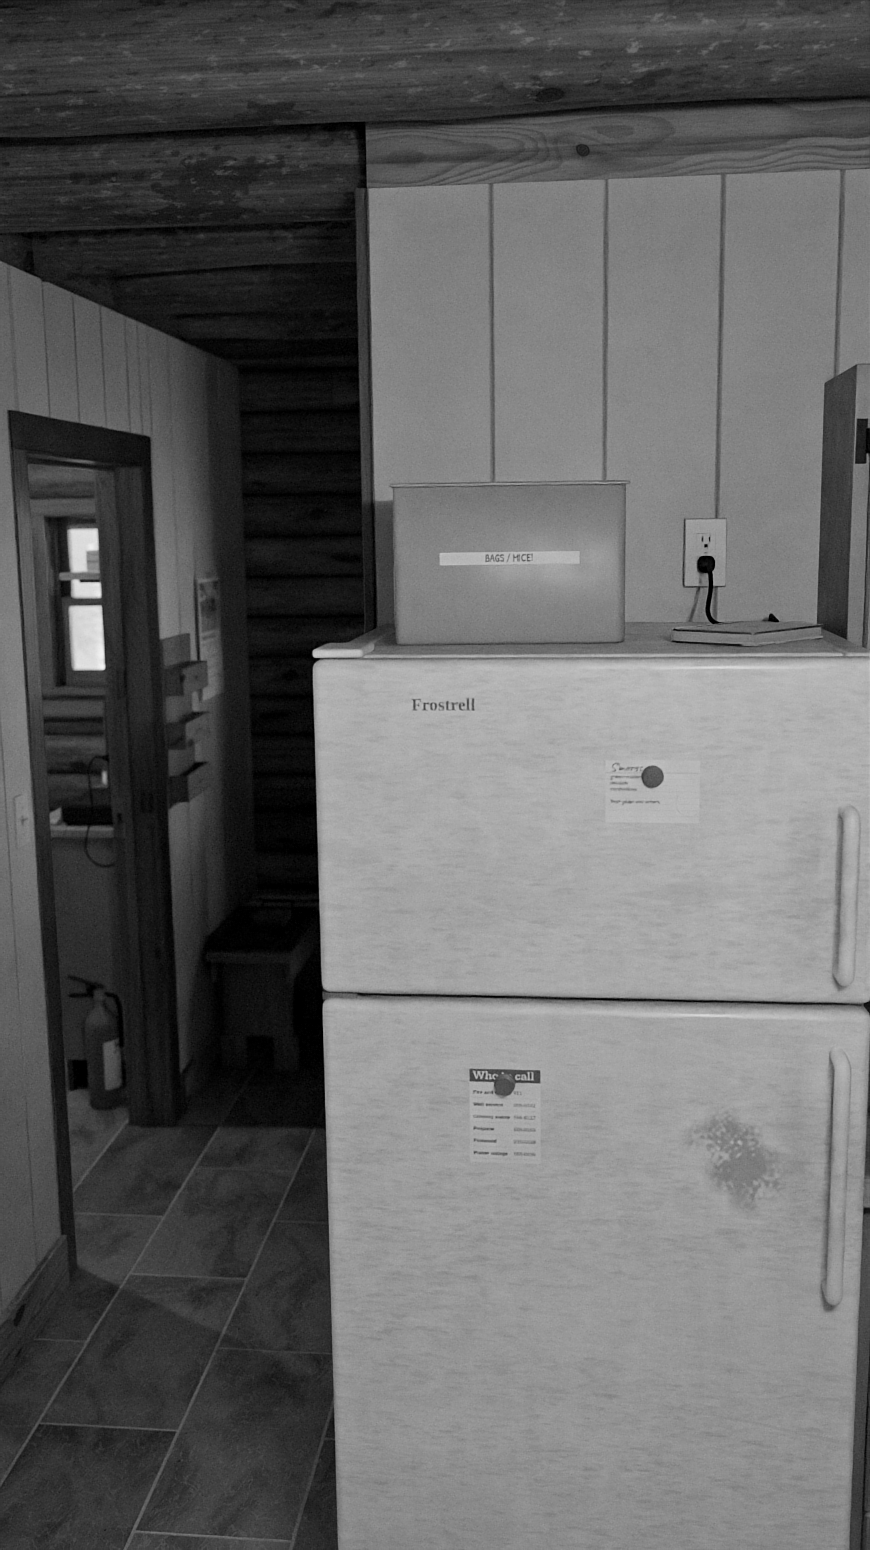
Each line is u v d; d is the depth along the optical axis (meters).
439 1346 2.093
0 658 3.164
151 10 2.041
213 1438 2.960
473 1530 2.140
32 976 3.355
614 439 2.549
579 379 2.538
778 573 2.560
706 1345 2.049
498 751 1.930
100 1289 3.545
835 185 2.438
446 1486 2.132
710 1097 1.983
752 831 1.912
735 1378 2.053
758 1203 2.003
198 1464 2.878
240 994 4.925
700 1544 2.105
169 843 4.446
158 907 4.376
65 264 3.335
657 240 2.483
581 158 2.482
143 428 4.168
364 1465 2.140
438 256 2.526
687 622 2.519
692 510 2.556
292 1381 3.153
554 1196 2.033
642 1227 2.027
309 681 5.457
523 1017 1.992
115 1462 2.888
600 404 2.541
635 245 2.489
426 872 1.970
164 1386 3.141
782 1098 1.973
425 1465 2.130
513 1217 2.045
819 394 2.499
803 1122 1.975
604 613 2.100
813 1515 2.077
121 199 2.705
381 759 1.949
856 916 1.869
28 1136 3.339
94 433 3.742
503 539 2.087
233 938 4.796
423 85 2.040
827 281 2.466
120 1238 3.797
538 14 1.971
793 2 1.933
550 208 2.493
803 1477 2.068
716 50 1.967
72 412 3.596
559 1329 2.068
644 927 1.951
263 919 5.067
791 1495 2.075
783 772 1.894
